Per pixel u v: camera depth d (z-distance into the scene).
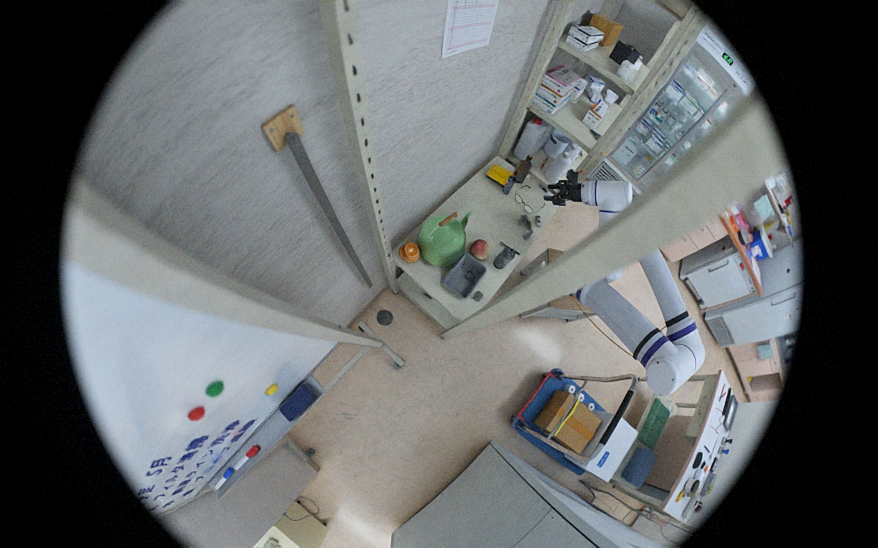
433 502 1.057
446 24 0.377
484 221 1.130
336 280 0.896
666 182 0.120
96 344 0.055
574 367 1.482
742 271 1.063
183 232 0.271
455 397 1.382
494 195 1.184
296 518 0.863
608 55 0.724
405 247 0.981
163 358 0.124
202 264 0.147
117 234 0.058
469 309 0.992
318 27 0.226
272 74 0.236
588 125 1.024
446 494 1.054
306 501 1.042
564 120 1.015
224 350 0.204
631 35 1.056
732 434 0.537
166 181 0.200
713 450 0.552
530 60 0.767
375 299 1.525
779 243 0.784
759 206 0.840
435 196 1.118
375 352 1.435
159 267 0.093
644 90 0.507
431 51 0.423
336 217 0.581
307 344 0.407
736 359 1.411
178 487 0.221
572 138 0.996
